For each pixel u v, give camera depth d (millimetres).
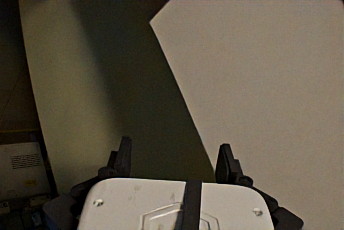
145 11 337
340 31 192
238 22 254
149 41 585
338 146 198
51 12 914
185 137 530
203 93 287
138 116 618
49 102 932
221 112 273
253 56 246
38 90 999
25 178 3048
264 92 241
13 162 3039
